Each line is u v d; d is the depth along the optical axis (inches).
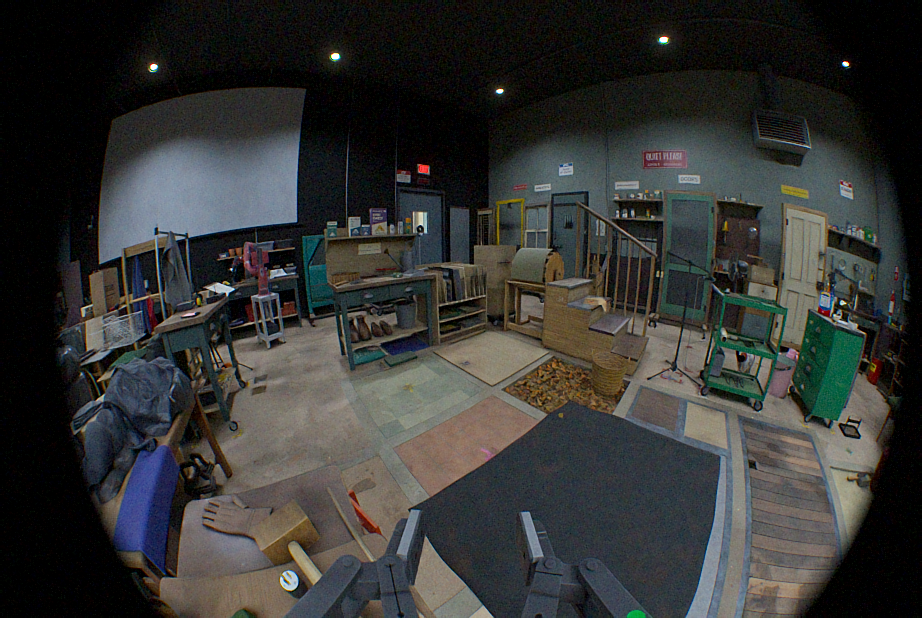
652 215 146.45
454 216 232.01
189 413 22.93
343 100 142.15
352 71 132.76
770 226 83.97
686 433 50.40
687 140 116.67
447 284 119.60
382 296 95.74
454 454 53.96
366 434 57.84
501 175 248.70
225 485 28.75
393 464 49.41
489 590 24.39
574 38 107.36
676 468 40.61
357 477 44.11
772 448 31.24
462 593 23.98
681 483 36.30
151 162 45.05
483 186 259.67
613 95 147.24
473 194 251.77
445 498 41.73
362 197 173.11
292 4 52.24
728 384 58.49
